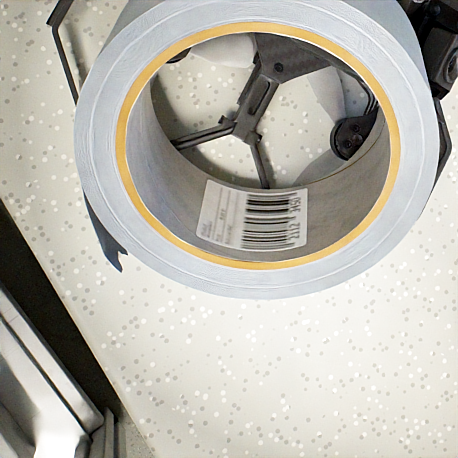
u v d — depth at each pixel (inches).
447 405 14.43
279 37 13.28
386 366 14.25
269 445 13.59
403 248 14.58
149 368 13.27
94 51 13.66
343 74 14.69
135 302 13.34
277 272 12.09
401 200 11.77
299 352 13.90
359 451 13.95
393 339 14.34
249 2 10.48
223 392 13.51
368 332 14.24
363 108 14.71
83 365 46.40
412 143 11.43
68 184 13.30
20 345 40.41
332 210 12.66
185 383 13.38
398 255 14.54
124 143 11.11
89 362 46.50
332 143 13.79
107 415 43.52
